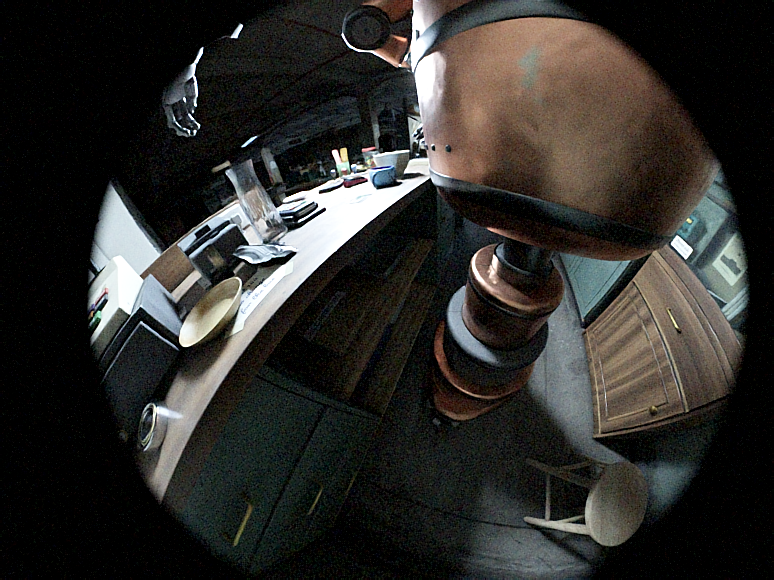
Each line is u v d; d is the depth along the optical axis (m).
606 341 0.760
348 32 0.125
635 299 0.584
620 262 0.688
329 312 0.681
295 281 0.242
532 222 0.128
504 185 0.118
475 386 0.503
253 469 0.173
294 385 0.274
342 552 0.304
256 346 0.180
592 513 0.196
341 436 0.452
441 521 0.491
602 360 0.753
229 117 2.195
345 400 0.487
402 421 0.845
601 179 0.073
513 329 0.329
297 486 0.269
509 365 0.371
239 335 0.179
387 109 0.862
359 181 0.675
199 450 0.090
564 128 0.064
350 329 0.620
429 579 0.252
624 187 0.067
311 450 0.324
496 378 0.440
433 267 1.241
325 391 0.506
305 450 0.305
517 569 0.255
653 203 0.063
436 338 0.630
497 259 0.316
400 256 0.921
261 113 2.921
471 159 0.120
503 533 0.407
